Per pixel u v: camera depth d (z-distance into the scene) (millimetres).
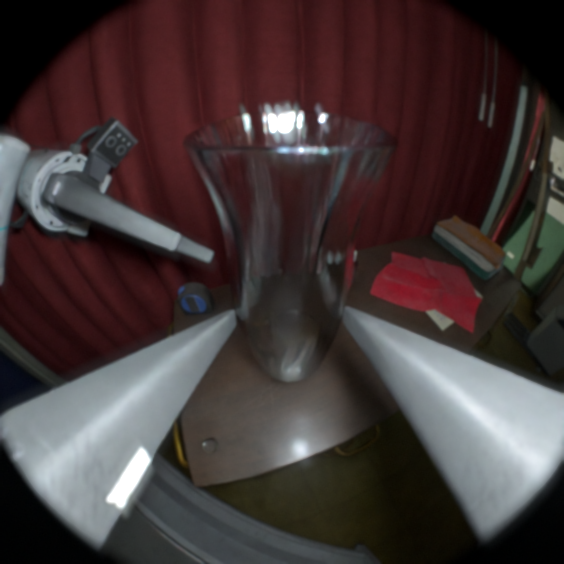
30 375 382
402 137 499
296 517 494
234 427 253
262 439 241
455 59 245
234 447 231
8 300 256
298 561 258
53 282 361
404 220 786
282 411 273
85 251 359
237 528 381
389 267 500
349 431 244
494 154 616
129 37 125
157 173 360
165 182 369
